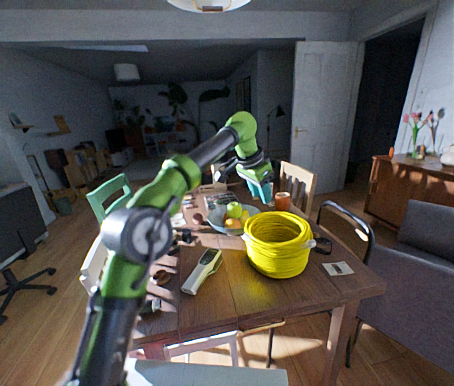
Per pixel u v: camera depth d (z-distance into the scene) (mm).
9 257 1406
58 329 1419
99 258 746
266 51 3705
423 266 778
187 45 3173
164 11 2280
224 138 398
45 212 2916
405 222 1310
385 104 4345
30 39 2161
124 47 3258
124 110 7265
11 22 2089
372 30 2351
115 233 248
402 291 852
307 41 2423
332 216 1072
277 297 661
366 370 1090
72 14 2151
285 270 707
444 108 1806
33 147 3320
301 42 2410
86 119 5192
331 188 3295
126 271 251
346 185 3581
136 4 2121
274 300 652
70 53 3455
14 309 1597
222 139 394
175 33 2370
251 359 1173
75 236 2561
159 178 308
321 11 2560
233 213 976
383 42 3865
